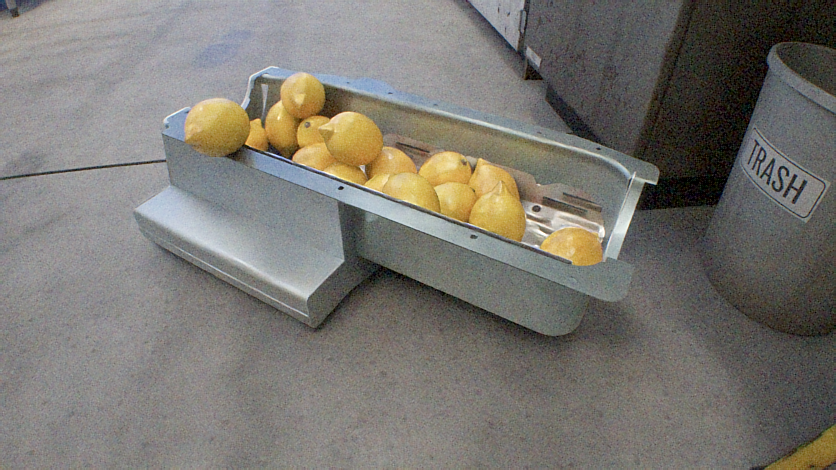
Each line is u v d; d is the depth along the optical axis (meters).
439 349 0.484
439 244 0.428
